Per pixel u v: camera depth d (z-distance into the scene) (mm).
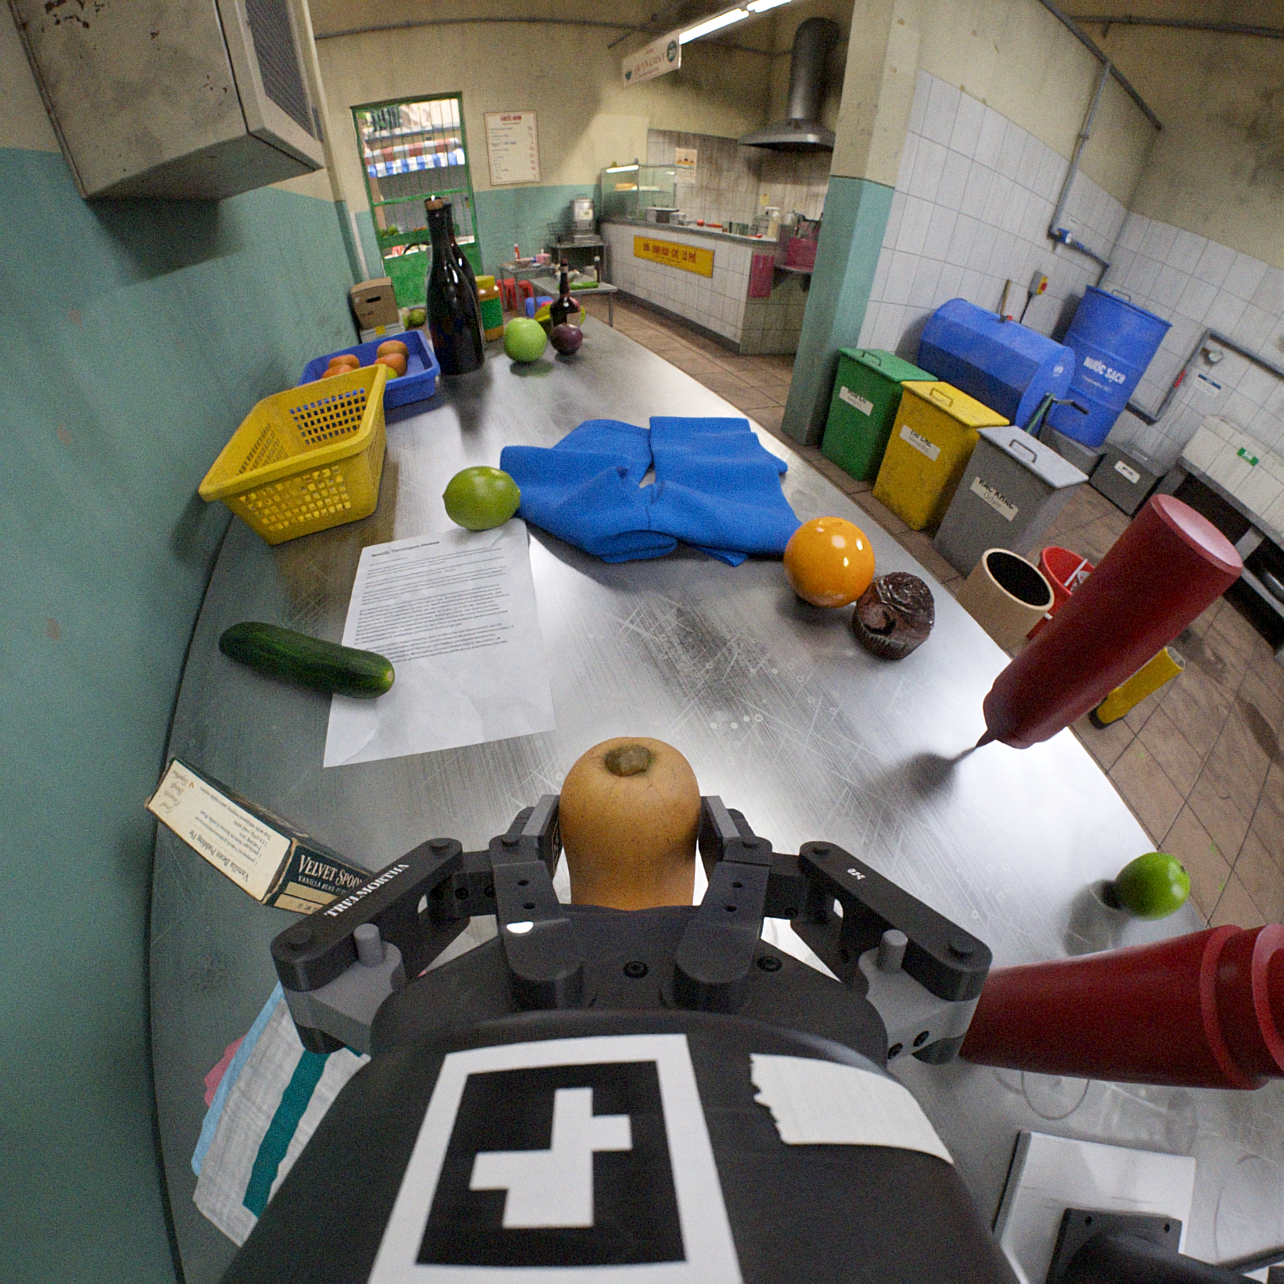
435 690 320
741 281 2681
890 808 262
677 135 3552
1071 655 182
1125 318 1517
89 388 248
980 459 1308
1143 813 927
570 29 2447
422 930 102
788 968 68
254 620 366
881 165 1123
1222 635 1383
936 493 1567
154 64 149
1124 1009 87
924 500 1620
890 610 314
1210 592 114
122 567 288
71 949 147
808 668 331
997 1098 147
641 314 3847
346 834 253
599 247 4386
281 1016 171
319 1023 62
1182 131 866
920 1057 60
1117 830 231
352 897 84
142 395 328
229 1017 176
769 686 322
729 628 355
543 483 446
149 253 317
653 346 3147
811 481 492
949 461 1443
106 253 246
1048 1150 116
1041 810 250
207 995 181
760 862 106
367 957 72
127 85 149
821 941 97
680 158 3770
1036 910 209
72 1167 78
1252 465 1188
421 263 3944
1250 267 951
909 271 1556
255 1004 183
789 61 2836
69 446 228
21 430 178
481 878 110
